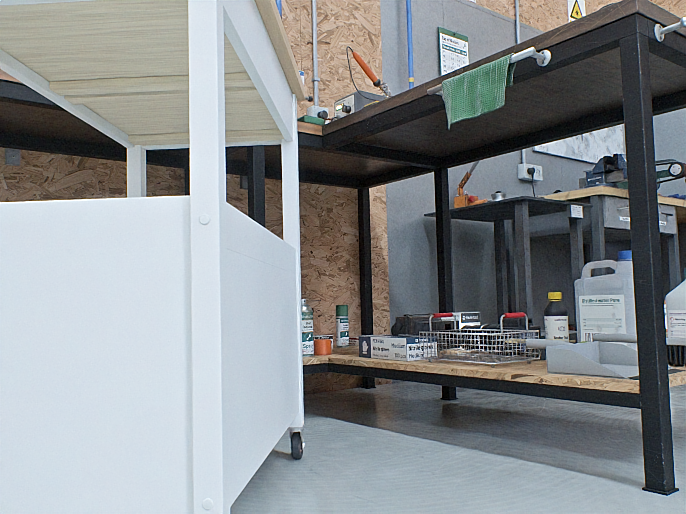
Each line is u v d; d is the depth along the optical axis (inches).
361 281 109.75
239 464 33.26
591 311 69.70
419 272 120.28
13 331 30.19
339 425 75.54
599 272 116.97
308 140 80.48
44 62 41.70
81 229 30.37
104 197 85.25
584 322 70.39
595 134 160.55
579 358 54.11
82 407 29.76
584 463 55.30
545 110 73.04
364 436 68.90
